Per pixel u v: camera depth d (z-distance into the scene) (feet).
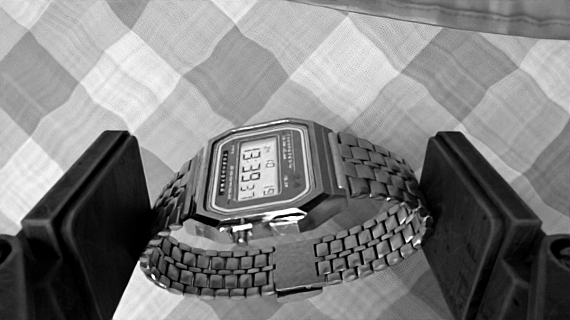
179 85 0.570
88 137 0.578
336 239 0.404
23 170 0.583
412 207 0.304
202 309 0.573
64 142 0.580
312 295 0.383
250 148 0.325
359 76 0.559
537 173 0.551
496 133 0.552
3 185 0.585
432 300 0.558
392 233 0.369
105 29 0.575
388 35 0.557
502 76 0.549
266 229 0.273
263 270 0.399
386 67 0.557
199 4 0.569
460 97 0.552
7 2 0.578
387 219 0.381
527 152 0.551
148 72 0.573
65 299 0.237
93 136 0.577
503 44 0.549
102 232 0.271
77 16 0.576
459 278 0.279
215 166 0.315
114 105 0.575
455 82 0.553
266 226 0.271
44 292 0.220
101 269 0.270
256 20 0.566
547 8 0.534
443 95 0.554
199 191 0.293
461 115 0.552
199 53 0.569
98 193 0.265
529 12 0.539
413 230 0.349
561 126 0.549
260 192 0.287
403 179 0.316
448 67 0.554
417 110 0.556
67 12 0.577
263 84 0.565
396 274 0.559
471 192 0.261
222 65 0.568
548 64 0.548
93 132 0.577
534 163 0.551
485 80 0.550
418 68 0.556
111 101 0.575
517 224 0.225
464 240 0.271
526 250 0.235
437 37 0.554
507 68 0.549
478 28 0.548
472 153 0.295
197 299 0.572
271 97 0.564
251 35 0.566
